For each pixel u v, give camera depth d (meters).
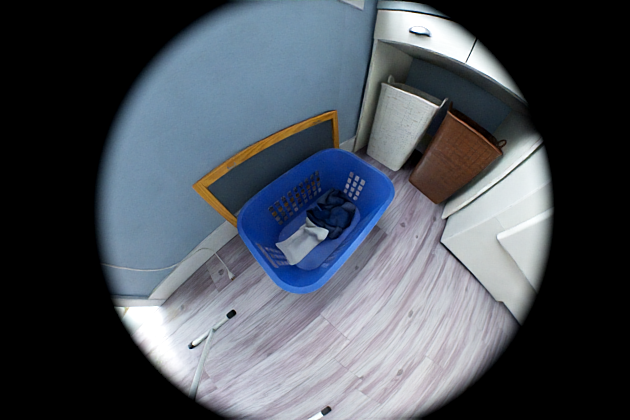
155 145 0.176
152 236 0.269
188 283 0.476
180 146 0.233
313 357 0.375
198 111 0.217
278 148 0.514
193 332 0.357
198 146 0.275
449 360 0.297
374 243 0.629
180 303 0.415
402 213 0.715
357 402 0.252
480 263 0.425
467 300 0.443
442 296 0.478
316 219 0.639
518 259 0.224
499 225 0.291
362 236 0.379
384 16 0.213
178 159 0.247
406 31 0.223
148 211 0.231
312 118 0.501
